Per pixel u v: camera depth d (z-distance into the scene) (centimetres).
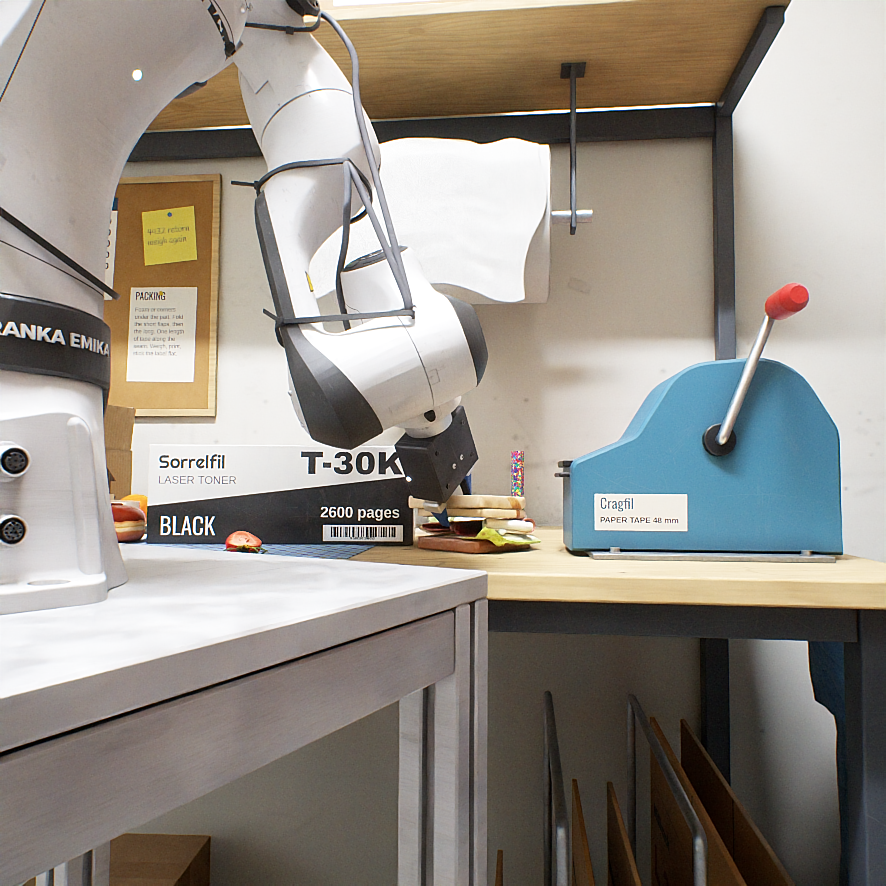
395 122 137.5
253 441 141.4
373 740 135.7
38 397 33.6
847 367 130.1
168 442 143.3
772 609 68.1
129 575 41.4
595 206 136.6
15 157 33.6
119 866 119.5
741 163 134.1
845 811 94.6
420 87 126.1
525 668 133.4
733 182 134.0
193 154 141.7
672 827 105.2
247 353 142.5
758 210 133.3
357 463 91.1
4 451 30.7
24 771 19.5
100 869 59.2
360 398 60.5
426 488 80.3
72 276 35.9
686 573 66.0
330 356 60.9
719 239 129.3
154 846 126.1
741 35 110.8
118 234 145.9
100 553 34.6
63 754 20.5
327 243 107.4
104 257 39.1
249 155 141.8
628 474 79.4
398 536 90.7
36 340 33.7
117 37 35.5
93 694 21.1
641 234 135.4
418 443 77.6
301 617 29.4
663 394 79.8
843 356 130.2
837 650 92.0
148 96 38.5
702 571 67.5
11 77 33.2
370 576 41.6
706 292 133.5
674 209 135.0
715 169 130.6
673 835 104.5
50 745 20.2
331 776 136.2
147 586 37.3
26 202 33.9
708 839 84.7
